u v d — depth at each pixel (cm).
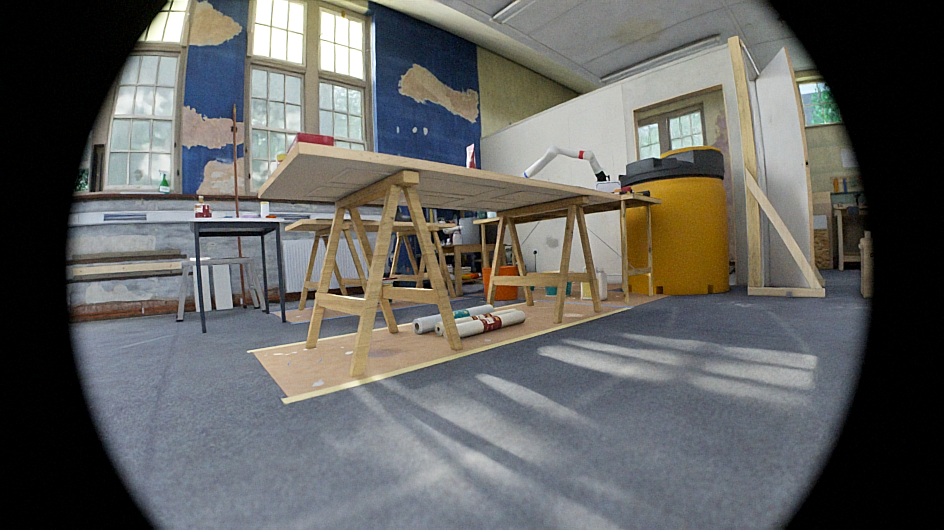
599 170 295.3
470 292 405.8
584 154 291.4
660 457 61.9
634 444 67.6
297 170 118.5
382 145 480.2
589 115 437.5
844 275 348.1
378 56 473.2
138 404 92.4
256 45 386.1
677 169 281.1
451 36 556.3
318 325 166.7
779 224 237.5
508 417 84.2
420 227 137.2
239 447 71.6
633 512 48.3
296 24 415.3
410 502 54.4
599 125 428.3
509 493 55.7
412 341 170.1
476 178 147.3
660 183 290.2
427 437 76.3
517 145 533.5
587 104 438.1
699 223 278.6
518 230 543.7
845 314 157.3
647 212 285.7
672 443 66.2
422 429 80.1
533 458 65.8
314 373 125.3
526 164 522.7
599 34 425.9
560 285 199.1
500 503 53.3
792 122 241.4
